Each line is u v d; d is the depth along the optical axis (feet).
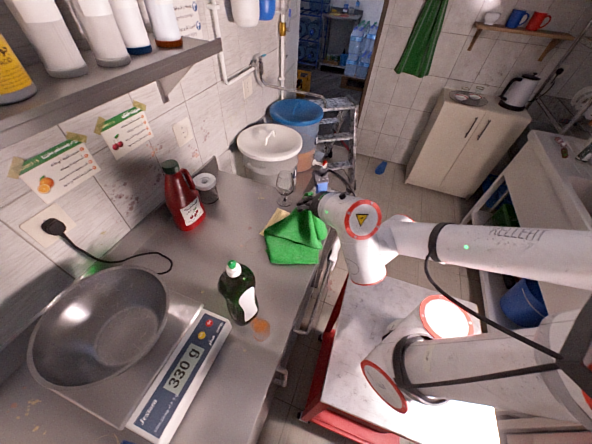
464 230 1.394
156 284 1.986
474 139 6.729
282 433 3.981
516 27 5.672
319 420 3.552
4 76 1.166
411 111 7.920
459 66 6.734
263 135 4.180
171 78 2.409
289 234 2.829
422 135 8.021
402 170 9.012
